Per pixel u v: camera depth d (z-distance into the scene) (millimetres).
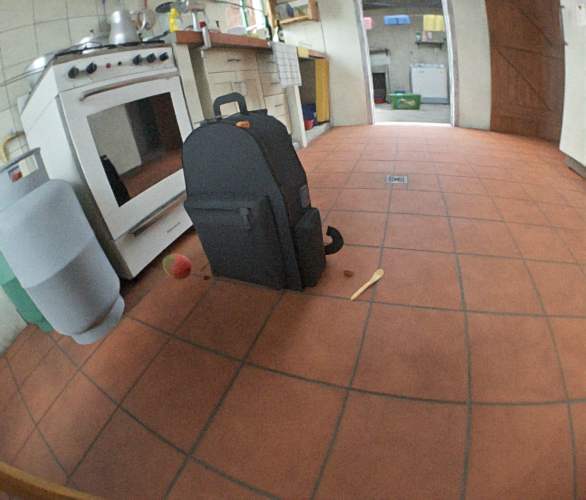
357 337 590
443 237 852
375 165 1567
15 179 441
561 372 363
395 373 495
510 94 1918
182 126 971
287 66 1598
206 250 708
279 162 588
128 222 797
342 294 715
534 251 694
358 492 313
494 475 266
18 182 410
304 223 648
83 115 563
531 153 1580
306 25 2364
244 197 582
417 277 717
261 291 776
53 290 517
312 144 2290
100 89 550
